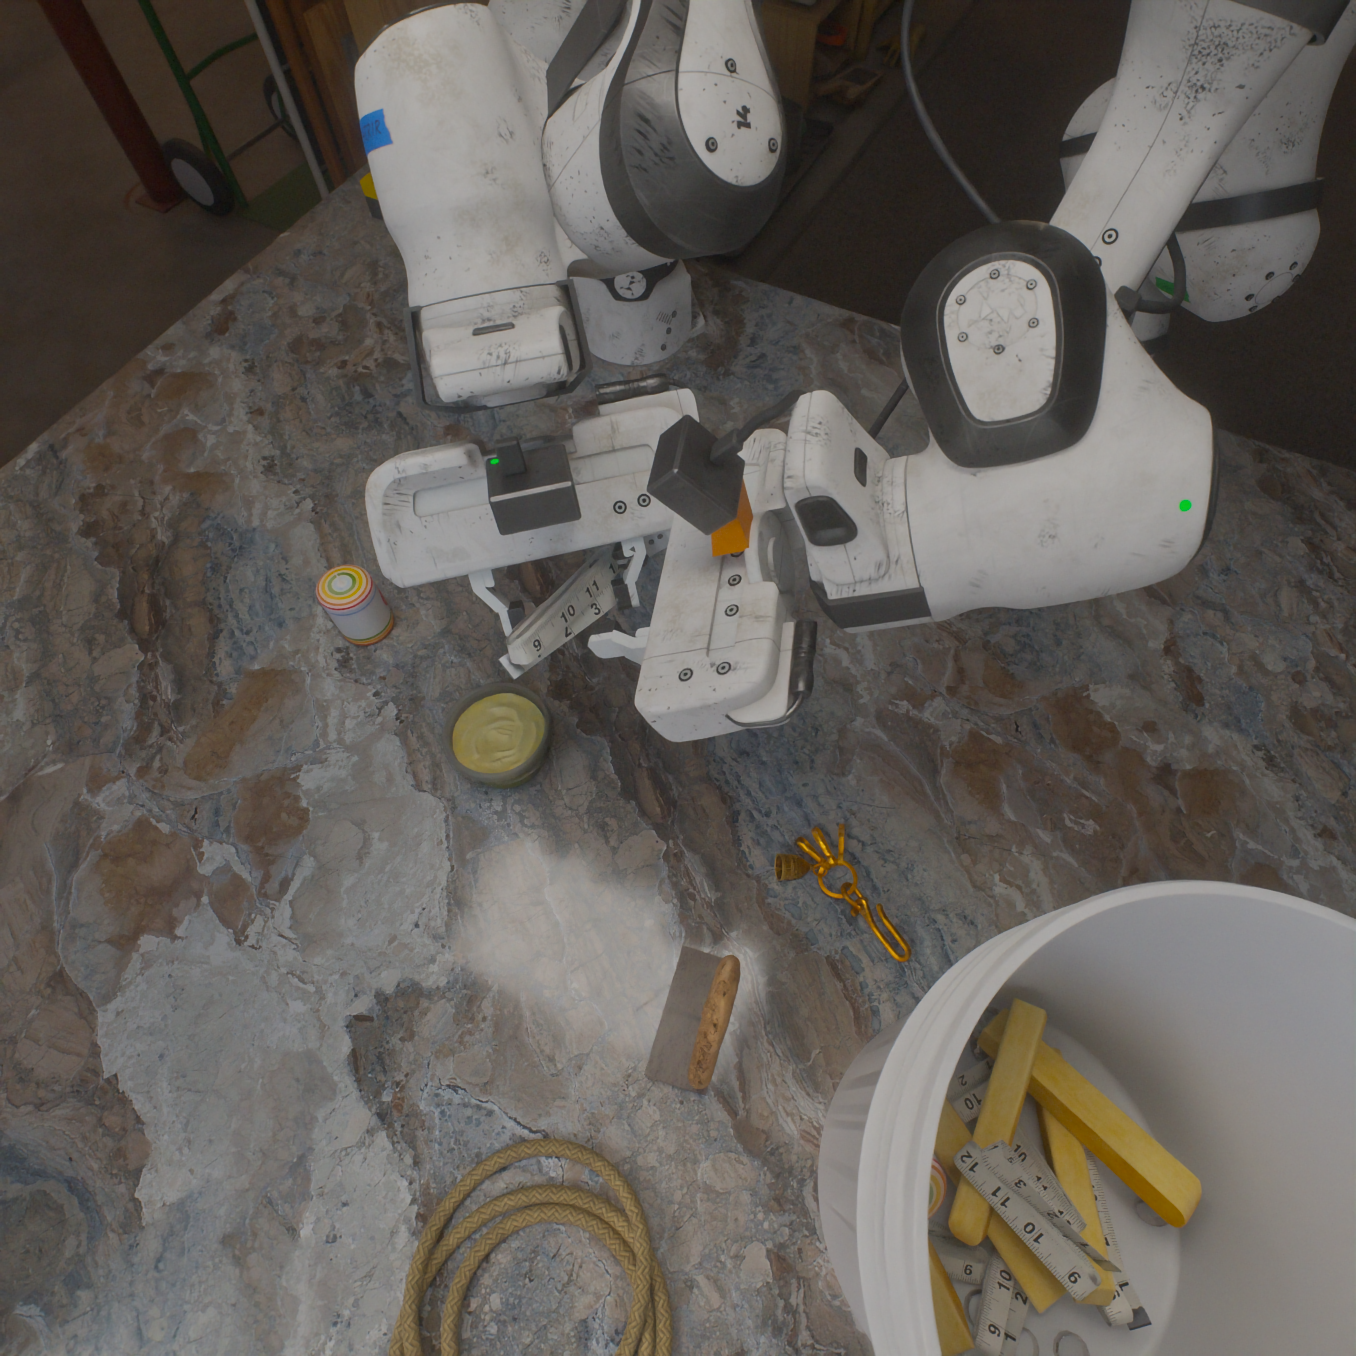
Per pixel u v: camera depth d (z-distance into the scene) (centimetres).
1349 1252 45.5
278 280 109.1
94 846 71.2
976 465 37.1
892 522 38.7
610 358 103.3
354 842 72.3
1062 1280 50.3
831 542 38.4
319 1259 57.6
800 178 245.4
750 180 39.3
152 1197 59.0
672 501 39.5
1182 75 40.0
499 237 41.1
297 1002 65.8
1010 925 71.0
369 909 69.6
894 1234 33.5
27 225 224.9
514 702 75.5
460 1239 57.7
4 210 227.7
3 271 215.2
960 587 39.1
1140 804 77.0
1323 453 200.4
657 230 40.2
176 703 78.3
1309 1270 47.9
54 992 65.4
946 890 72.3
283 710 78.3
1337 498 97.2
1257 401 208.6
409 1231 58.6
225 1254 57.5
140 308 210.3
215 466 92.9
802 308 110.4
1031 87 281.5
